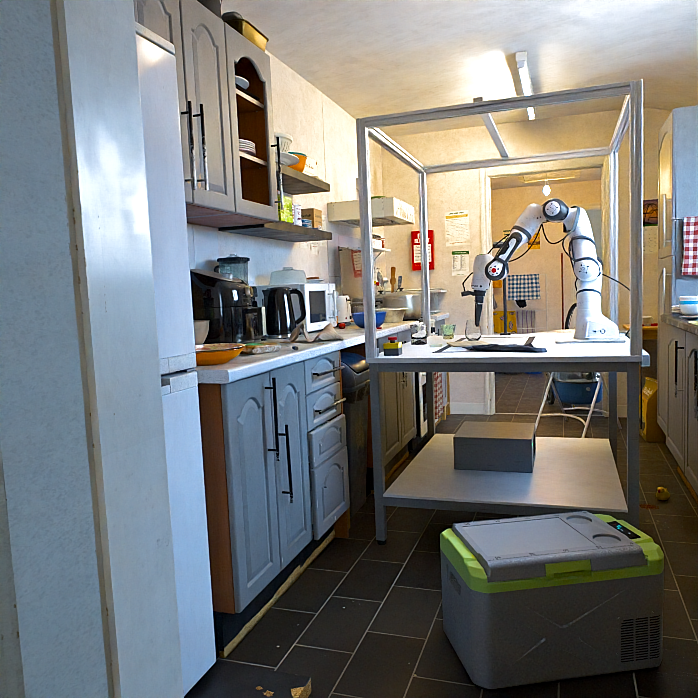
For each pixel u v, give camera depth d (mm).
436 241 5553
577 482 2824
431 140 5477
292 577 2466
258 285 3269
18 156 688
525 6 3090
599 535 1906
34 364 706
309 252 4028
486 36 3442
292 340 2728
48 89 718
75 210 810
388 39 3421
